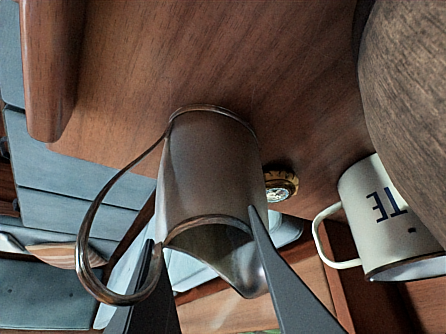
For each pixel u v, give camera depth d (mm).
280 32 119
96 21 112
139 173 209
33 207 1141
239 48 125
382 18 79
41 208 1150
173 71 134
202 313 542
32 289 1612
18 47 544
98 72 132
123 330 88
